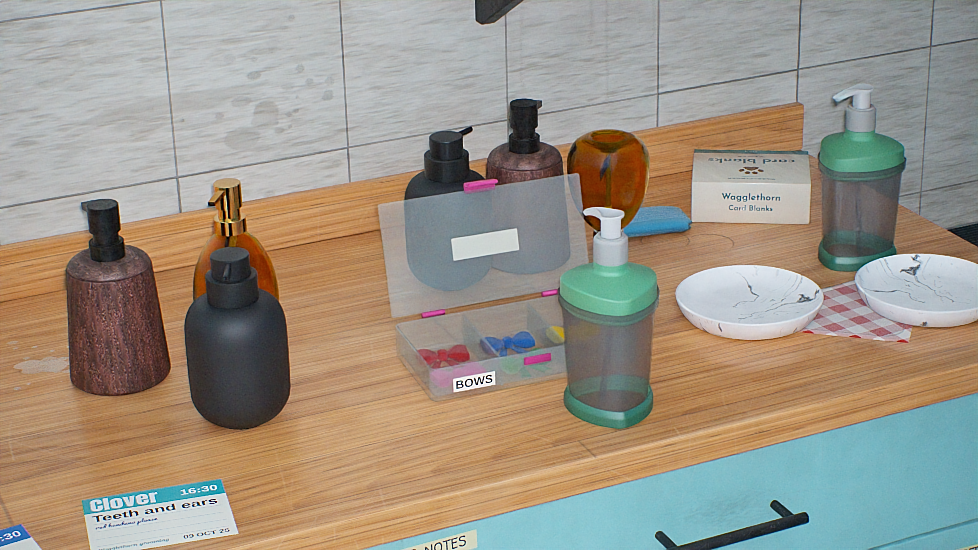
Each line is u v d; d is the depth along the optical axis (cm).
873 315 204.1
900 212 230.1
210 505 171.5
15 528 168.7
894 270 211.8
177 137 216.1
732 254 219.9
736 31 241.9
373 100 224.5
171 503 172.0
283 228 223.4
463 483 174.3
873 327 201.5
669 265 217.4
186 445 181.9
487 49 228.3
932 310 203.4
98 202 188.5
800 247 221.2
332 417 186.3
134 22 209.5
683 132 241.6
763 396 188.2
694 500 189.2
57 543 166.5
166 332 204.5
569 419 184.8
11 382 194.7
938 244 221.1
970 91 260.7
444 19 224.6
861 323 202.4
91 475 177.1
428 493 172.8
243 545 165.7
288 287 214.4
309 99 221.1
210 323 178.7
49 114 209.1
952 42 256.5
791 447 192.0
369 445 181.1
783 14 243.9
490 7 221.4
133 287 188.2
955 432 200.5
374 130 225.9
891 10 250.6
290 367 196.3
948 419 199.5
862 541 200.5
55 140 210.4
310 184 225.0
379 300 210.7
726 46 242.0
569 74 234.1
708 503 190.0
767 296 207.5
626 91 238.3
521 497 176.0
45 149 210.3
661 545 189.4
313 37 218.7
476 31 226.9
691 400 187.8
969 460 202.8
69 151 211.5
